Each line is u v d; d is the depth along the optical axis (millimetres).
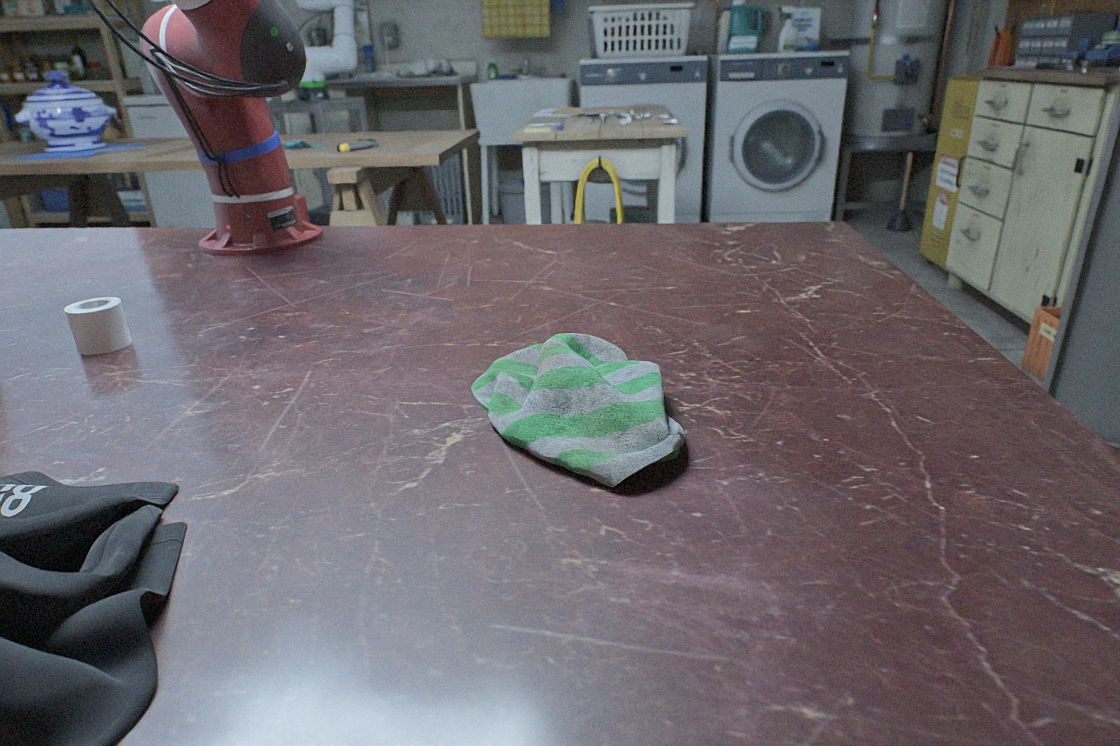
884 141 4153
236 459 593
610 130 2089
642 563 457
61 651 379
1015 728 339
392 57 4750
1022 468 543
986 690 359
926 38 3986
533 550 472
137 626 390
